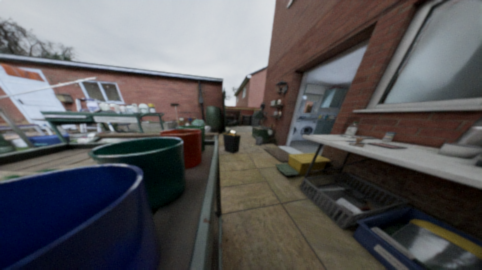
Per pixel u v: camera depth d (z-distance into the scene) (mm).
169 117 3592
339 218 675
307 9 1550
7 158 208
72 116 1066
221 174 1231
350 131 994
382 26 847
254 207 803
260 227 660
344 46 1201
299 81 1968
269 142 2850
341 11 1125
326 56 1406
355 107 1032
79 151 284
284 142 2492
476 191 549
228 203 830
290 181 1145
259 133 2813
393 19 793
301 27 1672
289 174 1176
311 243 585
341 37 1132
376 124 895
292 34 1881
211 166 190
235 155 1831
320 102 3457
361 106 990
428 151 564
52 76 2635
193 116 3750
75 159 237
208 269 73
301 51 1688
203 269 64
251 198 889
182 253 85
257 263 498
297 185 1082
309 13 1518
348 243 592
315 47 1441
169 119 3618
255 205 821
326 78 2674
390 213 636
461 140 515
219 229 463
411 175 737
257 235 615
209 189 132
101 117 1152
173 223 107
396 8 779
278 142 2458
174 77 3102
